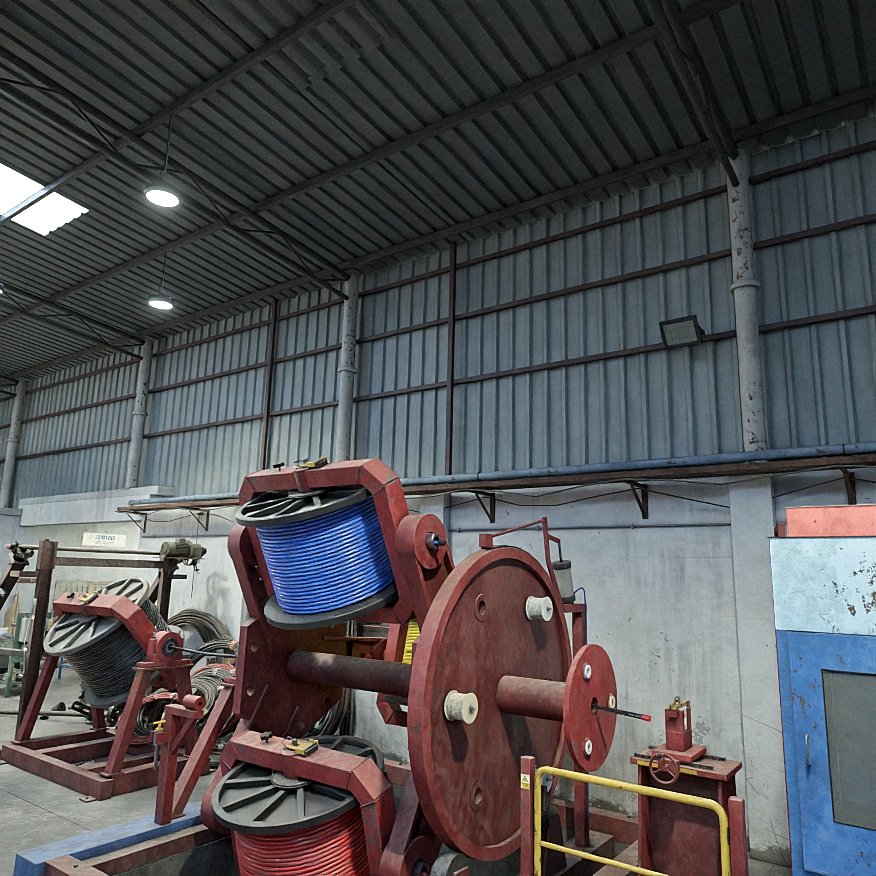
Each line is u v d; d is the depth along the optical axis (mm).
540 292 7177
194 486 10158
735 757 5120
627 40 5007
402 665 4694
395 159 6569
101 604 6417
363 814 3880
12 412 14446
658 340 6323
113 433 11836
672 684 5473
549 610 4539
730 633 5288
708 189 6212
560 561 5069
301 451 8928
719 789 3343
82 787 5838
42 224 8201
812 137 5829
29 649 7163
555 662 4821
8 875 4263
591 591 6004
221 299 9811
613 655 5792
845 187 5607
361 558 4352
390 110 5990
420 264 8259
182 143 6595
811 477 5146
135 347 11909
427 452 7693
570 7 4857
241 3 5011
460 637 3921
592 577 6021
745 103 5589
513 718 4300
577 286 6838
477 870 5686
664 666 5533
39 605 7334
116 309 10436
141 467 11123
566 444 6669
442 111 5951
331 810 3835
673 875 3510
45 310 10688
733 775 3526
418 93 5736
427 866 3789
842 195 5610
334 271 8398
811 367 5523
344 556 4285
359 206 7356
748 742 4981
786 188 5883
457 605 3928
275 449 9198
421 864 3761
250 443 9565
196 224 7996
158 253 8481
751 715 5000
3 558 12469
